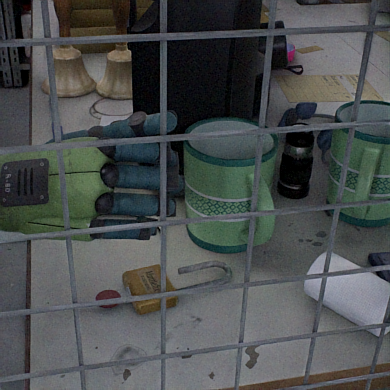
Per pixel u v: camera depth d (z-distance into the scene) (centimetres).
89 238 45.3
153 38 27.0
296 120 82.4
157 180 46.6
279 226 65.5
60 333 51.6
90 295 55.6
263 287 57.3
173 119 47.0
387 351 51.1
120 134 47.5
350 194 63.9
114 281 57.3
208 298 55.8
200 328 52.6
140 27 60.3
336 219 35.4
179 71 60.2
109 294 54.5
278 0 138.3
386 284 51.4
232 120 61.8
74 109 87.9
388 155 60.1
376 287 51.0
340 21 126.7
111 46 106.7
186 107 62.2
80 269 58.6
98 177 44.6
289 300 55.9
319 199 70.1
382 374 43.8
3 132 274.9
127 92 91.0
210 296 56.0
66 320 52.9
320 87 97.2
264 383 48.2
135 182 45.8
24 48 330.1
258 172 32.5
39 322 52.6
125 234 46.2
